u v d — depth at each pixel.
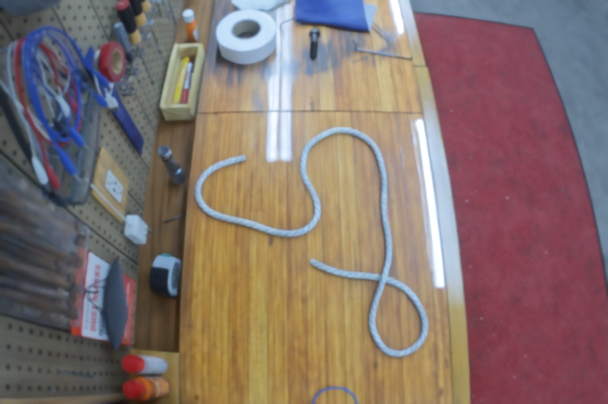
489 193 1.950
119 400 0.697
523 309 1.738
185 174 0.984
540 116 2.140
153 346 0.834
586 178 2.008
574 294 1.761
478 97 2.165
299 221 0.910
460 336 0.822
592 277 1.792
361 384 0.785
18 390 0.393
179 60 1.094
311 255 0.883
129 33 0.729
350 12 1.144
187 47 1.064
